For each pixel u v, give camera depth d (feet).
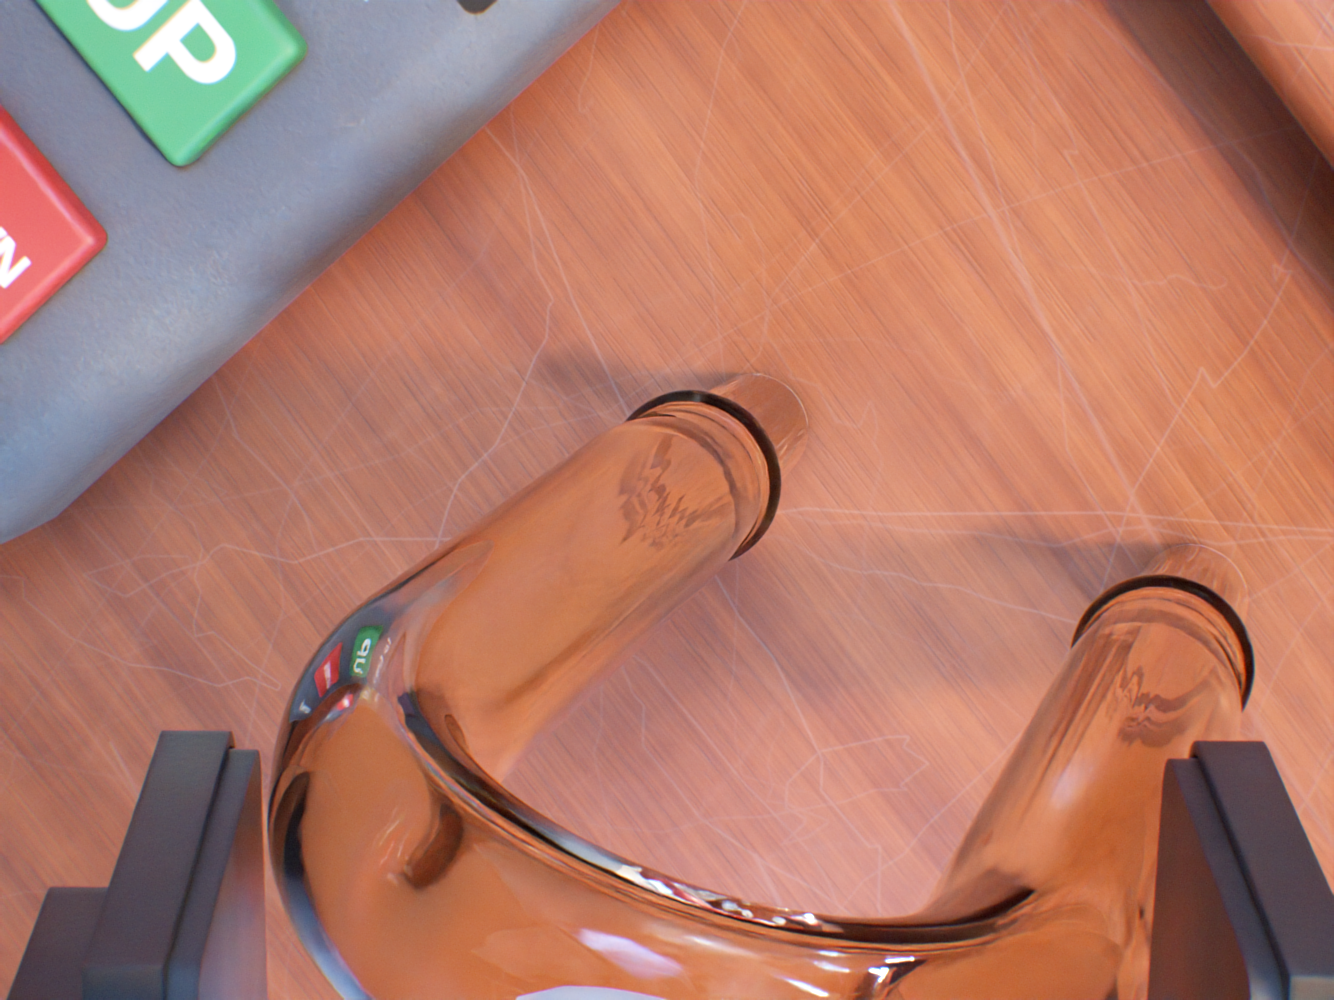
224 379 1.270
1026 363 1.186
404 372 1.250
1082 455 1.188
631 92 1.202
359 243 1.243
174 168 1.164
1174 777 0.786
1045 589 1.202
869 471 1.210
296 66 1.143
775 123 1.191
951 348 1.192
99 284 1.181
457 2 1.123
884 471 1.209
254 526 1.281
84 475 1.231
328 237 1.173
